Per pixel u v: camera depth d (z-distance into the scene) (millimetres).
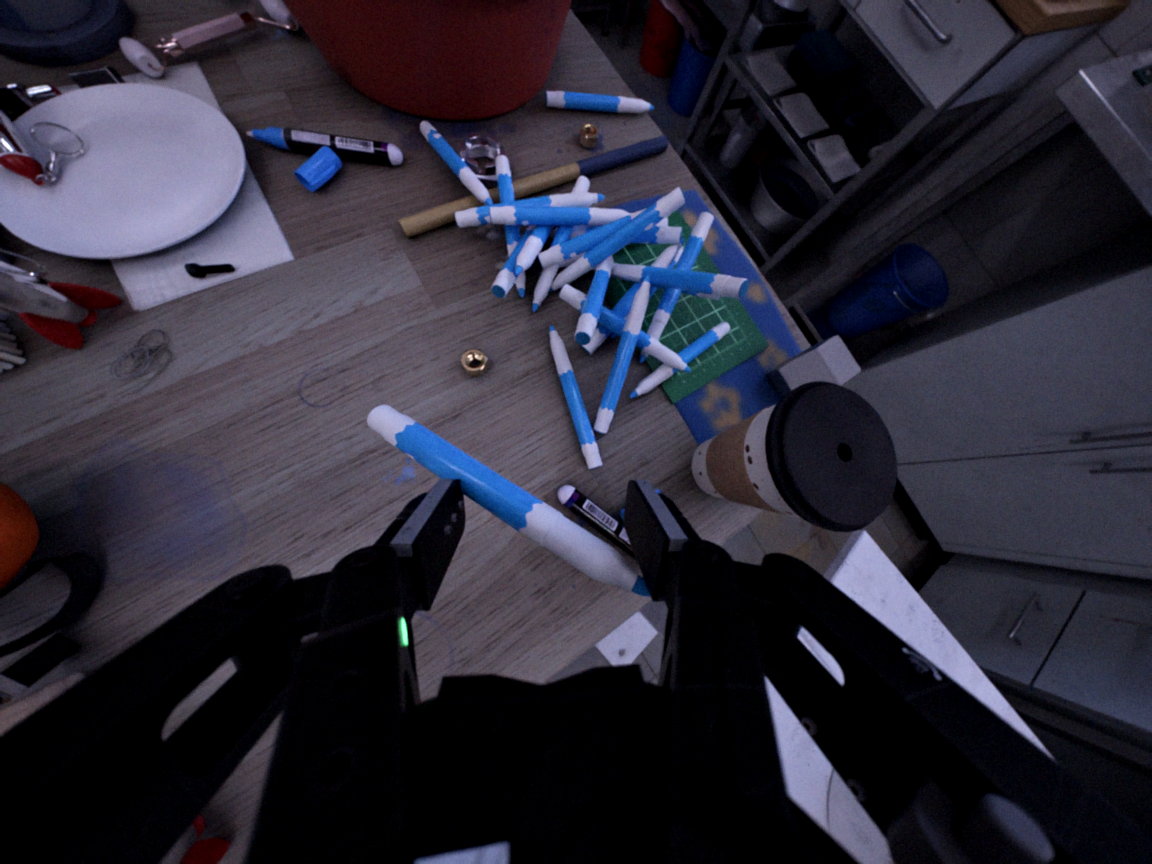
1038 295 762
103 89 209
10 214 184
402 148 264
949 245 1119
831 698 58
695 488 253
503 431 233
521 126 294
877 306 1044
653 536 84
